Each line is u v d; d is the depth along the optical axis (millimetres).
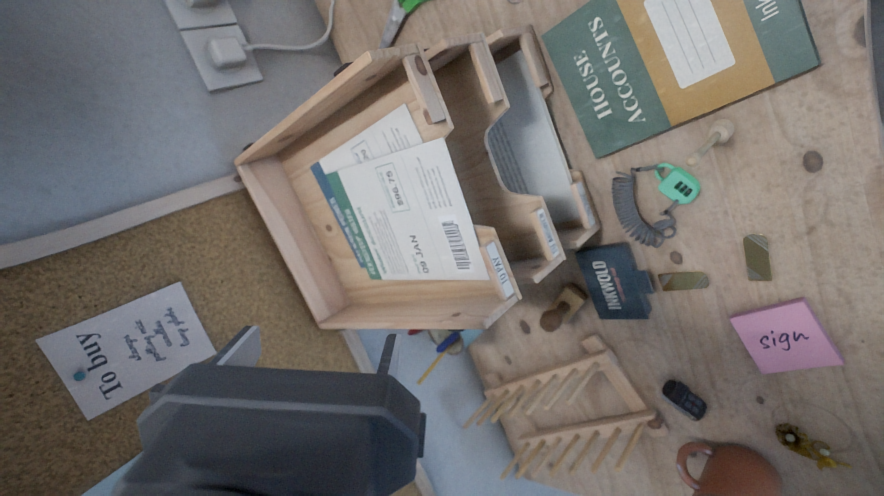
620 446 715
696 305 537
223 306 591
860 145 384
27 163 489
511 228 533
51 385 471
